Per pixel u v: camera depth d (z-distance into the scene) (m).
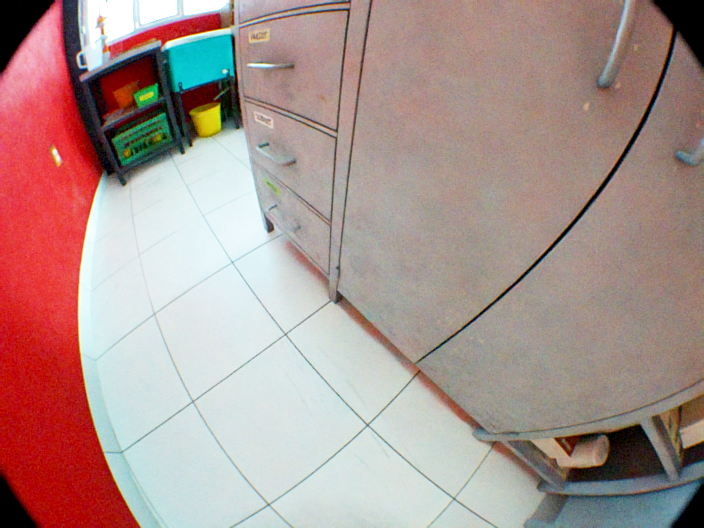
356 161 0.323
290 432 0.498
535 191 0.168
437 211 0.267
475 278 0.279
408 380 0.611
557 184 0.148
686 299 0.064
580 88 0.085
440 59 0.153
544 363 0.243
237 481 0.396
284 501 0.387
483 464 0.469
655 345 0.102
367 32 0.179
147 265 0.713
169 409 0.463
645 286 0.106
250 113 0.464
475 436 0.511
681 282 0.068
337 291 0.663
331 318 0.698
